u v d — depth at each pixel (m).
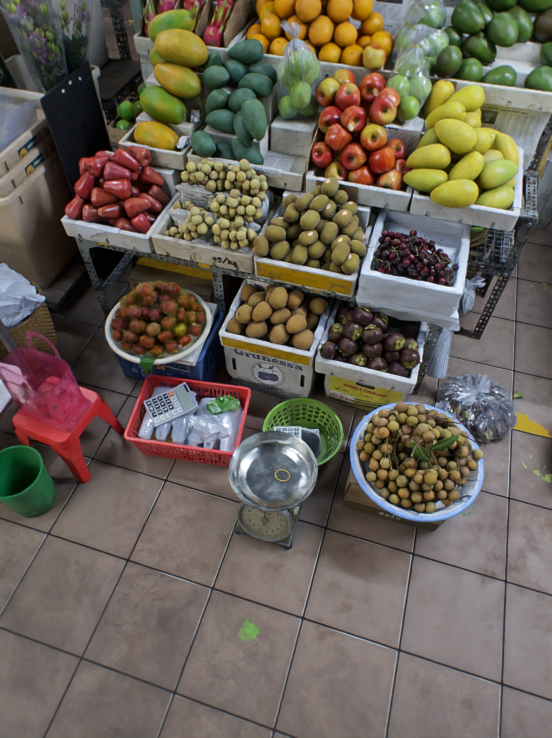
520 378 2.178
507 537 1.772
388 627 1.598
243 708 1.470
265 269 1.803
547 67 1.774
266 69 1.887
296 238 1.814
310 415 2.063
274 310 1.869
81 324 2.353
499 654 1.554
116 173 1.845
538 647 1.566
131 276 2.203
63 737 1.428
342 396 2.052
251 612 1.623
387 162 1.746
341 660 1.543
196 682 1.508
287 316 1.831
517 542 1.759
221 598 1.647
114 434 2.007
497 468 1.926
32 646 1.563
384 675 1.520
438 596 1.653
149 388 1.993
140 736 1.428
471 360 2.235
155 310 1.818
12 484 1.817
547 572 1.700
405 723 1.450
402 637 1.581
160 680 1.510
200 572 1.696
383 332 1.825
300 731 1.437
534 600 1.647
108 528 1.782
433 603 1.640
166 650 1.556
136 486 1.877
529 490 1.873
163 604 1.635
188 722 1.449
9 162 1.914
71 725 1.444
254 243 1.758
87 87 2.067
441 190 1.680
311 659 1.544
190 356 1.874
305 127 1.923
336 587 1.669
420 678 1.516
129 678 1.513
